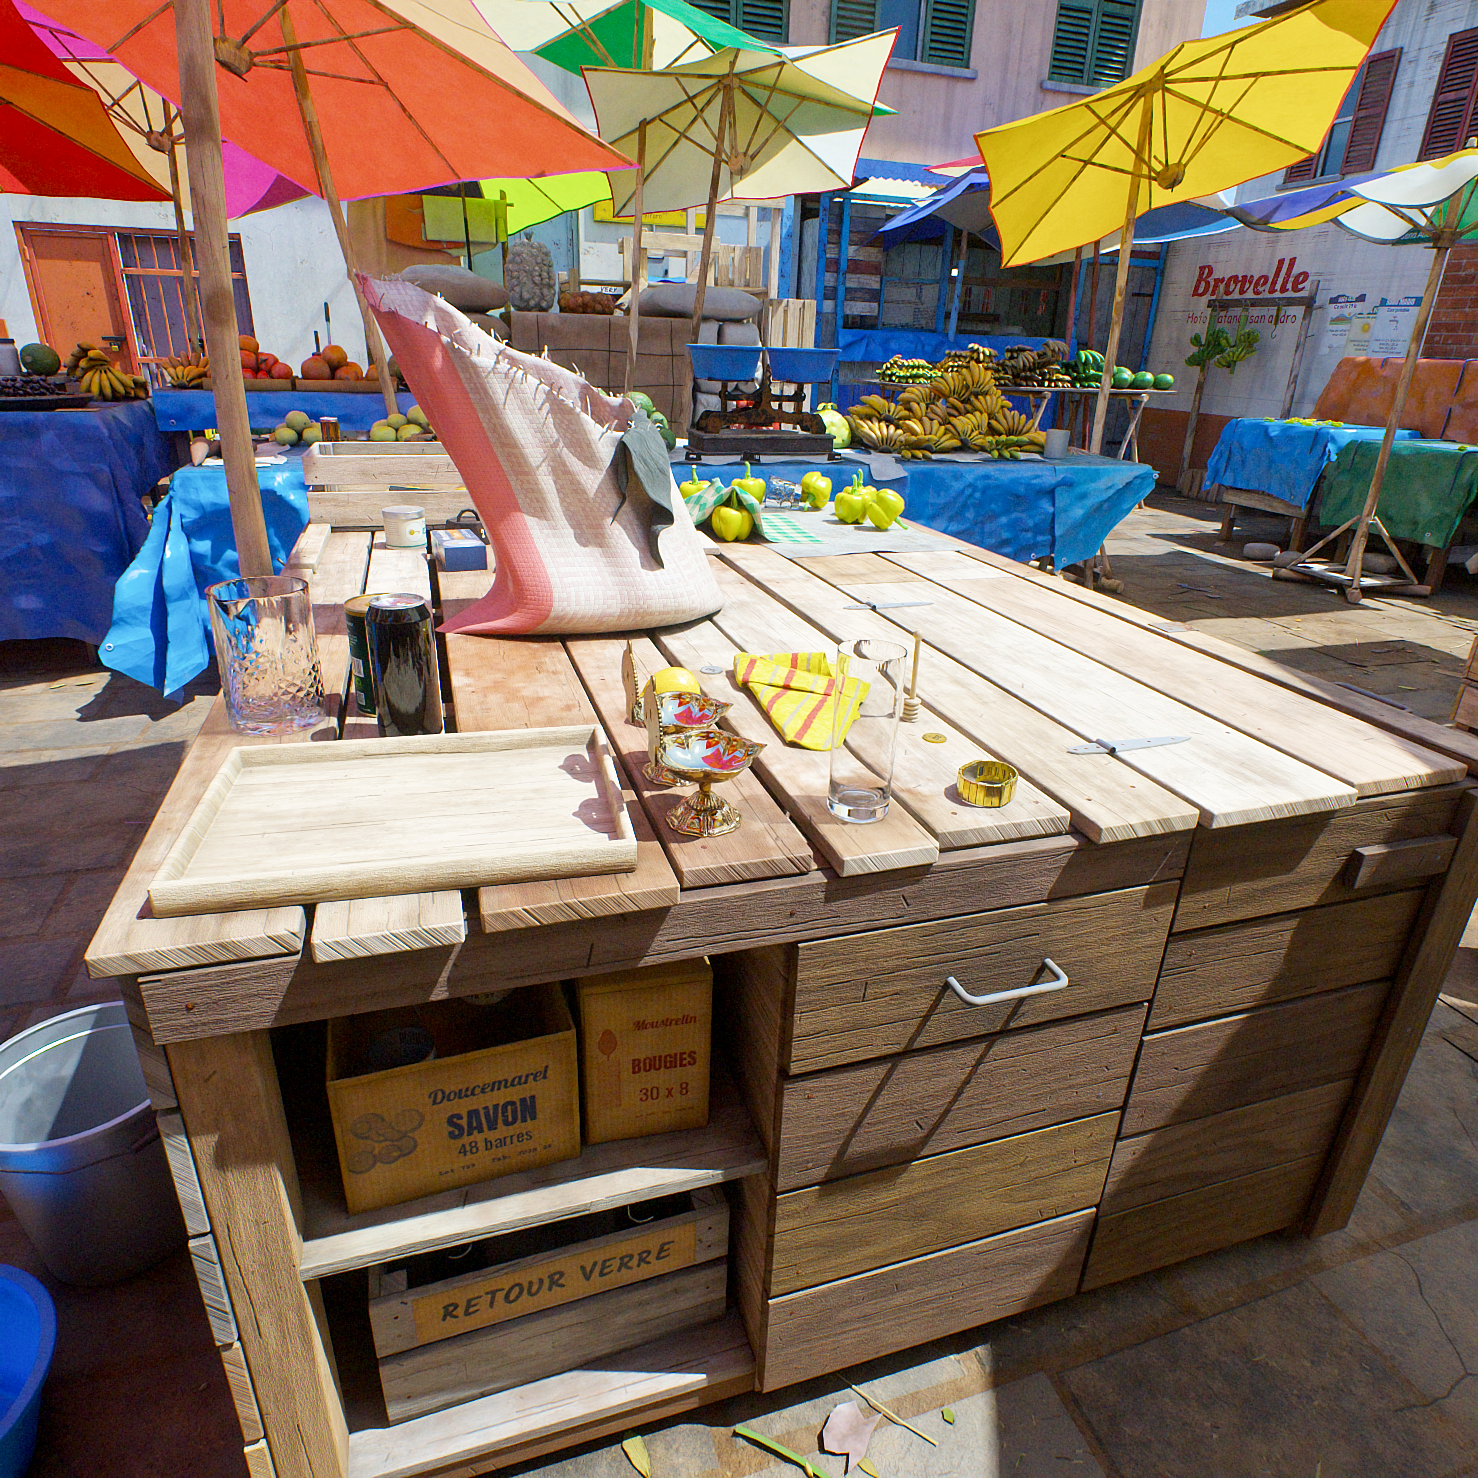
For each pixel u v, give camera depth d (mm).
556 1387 1044
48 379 3414
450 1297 955
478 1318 979
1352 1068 1199
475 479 1282
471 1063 860
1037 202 4727
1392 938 1121
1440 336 6664
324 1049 1079
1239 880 988
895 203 8069
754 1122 998
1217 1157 1183
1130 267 8930
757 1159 955
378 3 3282
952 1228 1068
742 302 5506
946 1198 1043
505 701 1123
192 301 5611
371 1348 1077
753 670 1195
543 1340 1026
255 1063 737
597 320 5274
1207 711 1178
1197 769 1009
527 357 1386
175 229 6936
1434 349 6712
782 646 1364
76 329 7009
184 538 2956
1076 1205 1127
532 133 3580
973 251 9998
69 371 3506
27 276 6779
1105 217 4965
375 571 1701
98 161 5496
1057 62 8477
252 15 3516
